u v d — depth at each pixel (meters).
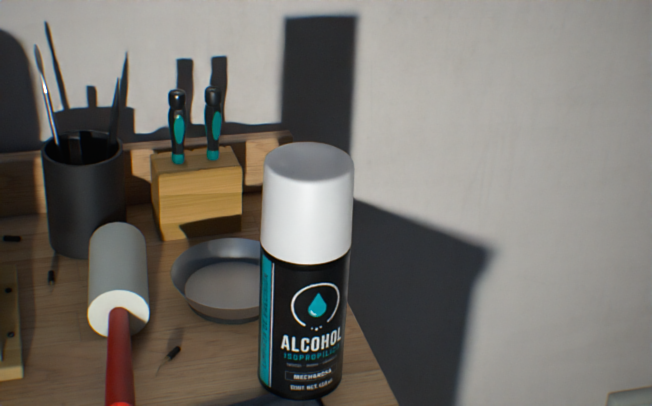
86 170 0.892
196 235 0.978
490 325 1.297
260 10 0.997
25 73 0.963
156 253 0.953
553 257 1.269
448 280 1.240
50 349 0.830
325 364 0.783
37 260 0.933
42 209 0.997
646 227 1.287
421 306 1.249
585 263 1.289
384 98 1.086
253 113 1.052
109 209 0.923
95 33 0.963
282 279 0.742
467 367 1.324
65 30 0.953
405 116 1.105
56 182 0.901
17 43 0.947
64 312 0.872
